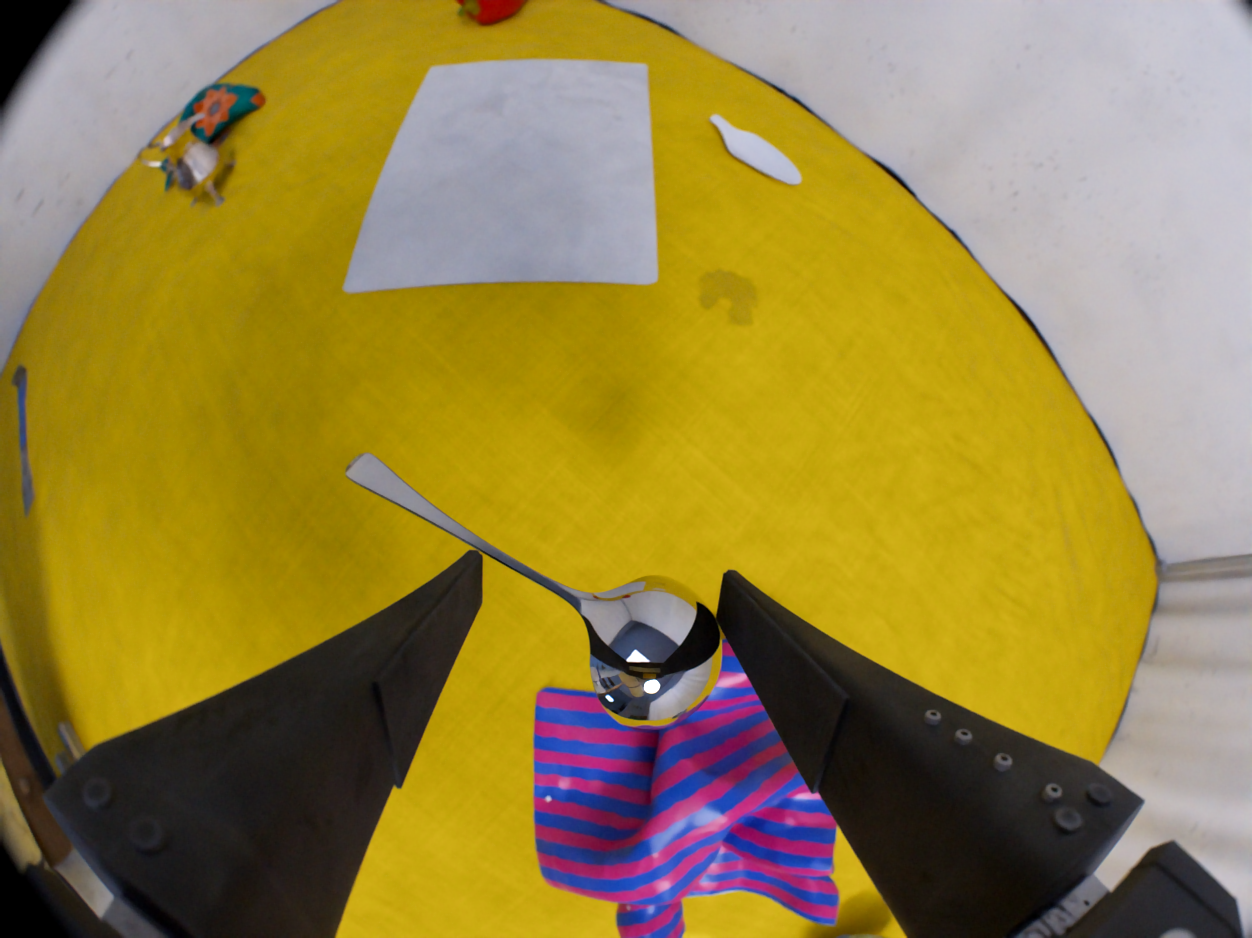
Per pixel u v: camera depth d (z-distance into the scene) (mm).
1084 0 97
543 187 316
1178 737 247
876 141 383
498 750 244
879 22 258
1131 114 149
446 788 231
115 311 212
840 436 325
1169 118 115
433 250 290
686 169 346
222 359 243
